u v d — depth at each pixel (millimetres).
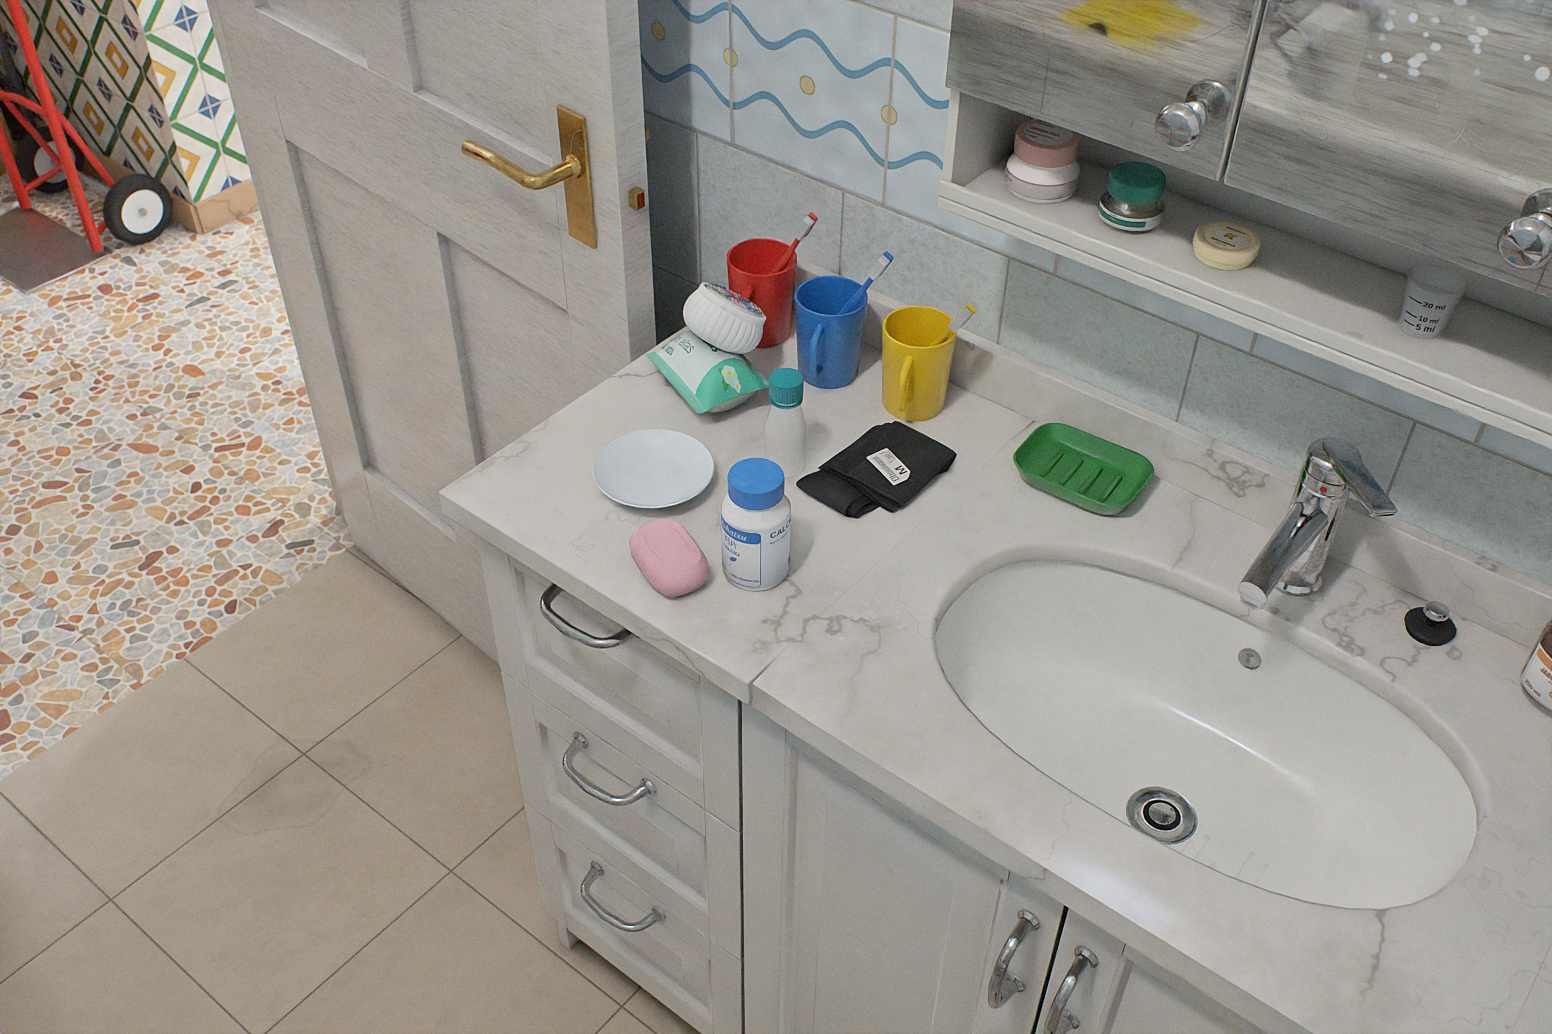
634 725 1431
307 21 1751
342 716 2236
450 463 2061
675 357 1450
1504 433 1161
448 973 1912
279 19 1778
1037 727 1359
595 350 1626
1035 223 1166
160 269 3180
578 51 1379
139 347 2961
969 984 1287
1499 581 1215
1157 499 1370
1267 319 1077
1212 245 1132
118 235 3189
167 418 2788
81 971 1906
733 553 1247
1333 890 1228
